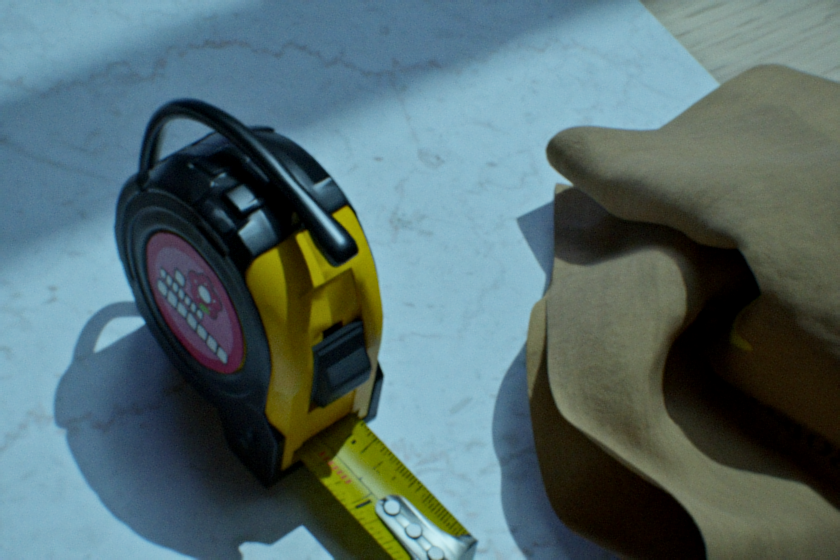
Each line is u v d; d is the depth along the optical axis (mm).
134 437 539
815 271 525
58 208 579
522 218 599
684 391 557
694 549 540
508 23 643
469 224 595
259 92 613
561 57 638
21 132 592
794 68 644
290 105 612
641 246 564
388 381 560
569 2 652
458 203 599
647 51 644
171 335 533
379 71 624
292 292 496
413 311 575
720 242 533
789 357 530
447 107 620
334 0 639
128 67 612
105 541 521
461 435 554
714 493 530
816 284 523
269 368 504
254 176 501
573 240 591
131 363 552
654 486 542
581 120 624
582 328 538
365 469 532
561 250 588
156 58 615
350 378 512
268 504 533
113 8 624
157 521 526
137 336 558
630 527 541
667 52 645
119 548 520
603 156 576
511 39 639
